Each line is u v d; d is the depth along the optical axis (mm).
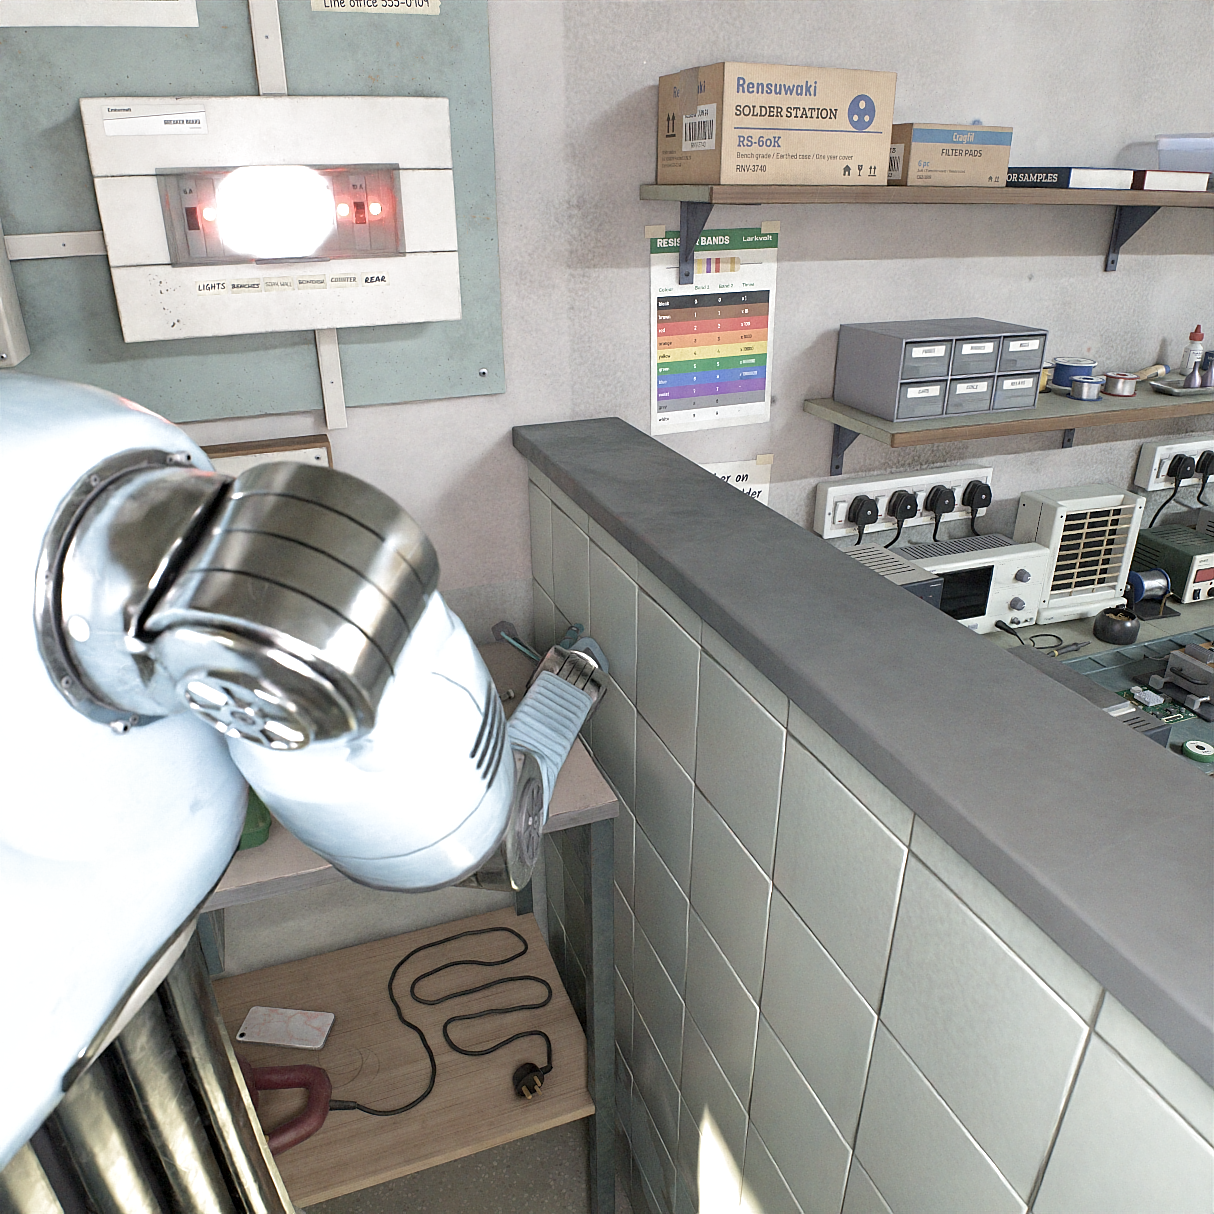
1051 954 478
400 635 370
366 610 351
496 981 1461
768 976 816
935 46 1289
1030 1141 513
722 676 814
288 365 1139
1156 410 1398
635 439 1219
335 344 1142
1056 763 537
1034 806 500
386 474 1257
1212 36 1443
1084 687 1235
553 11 1103
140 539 350
